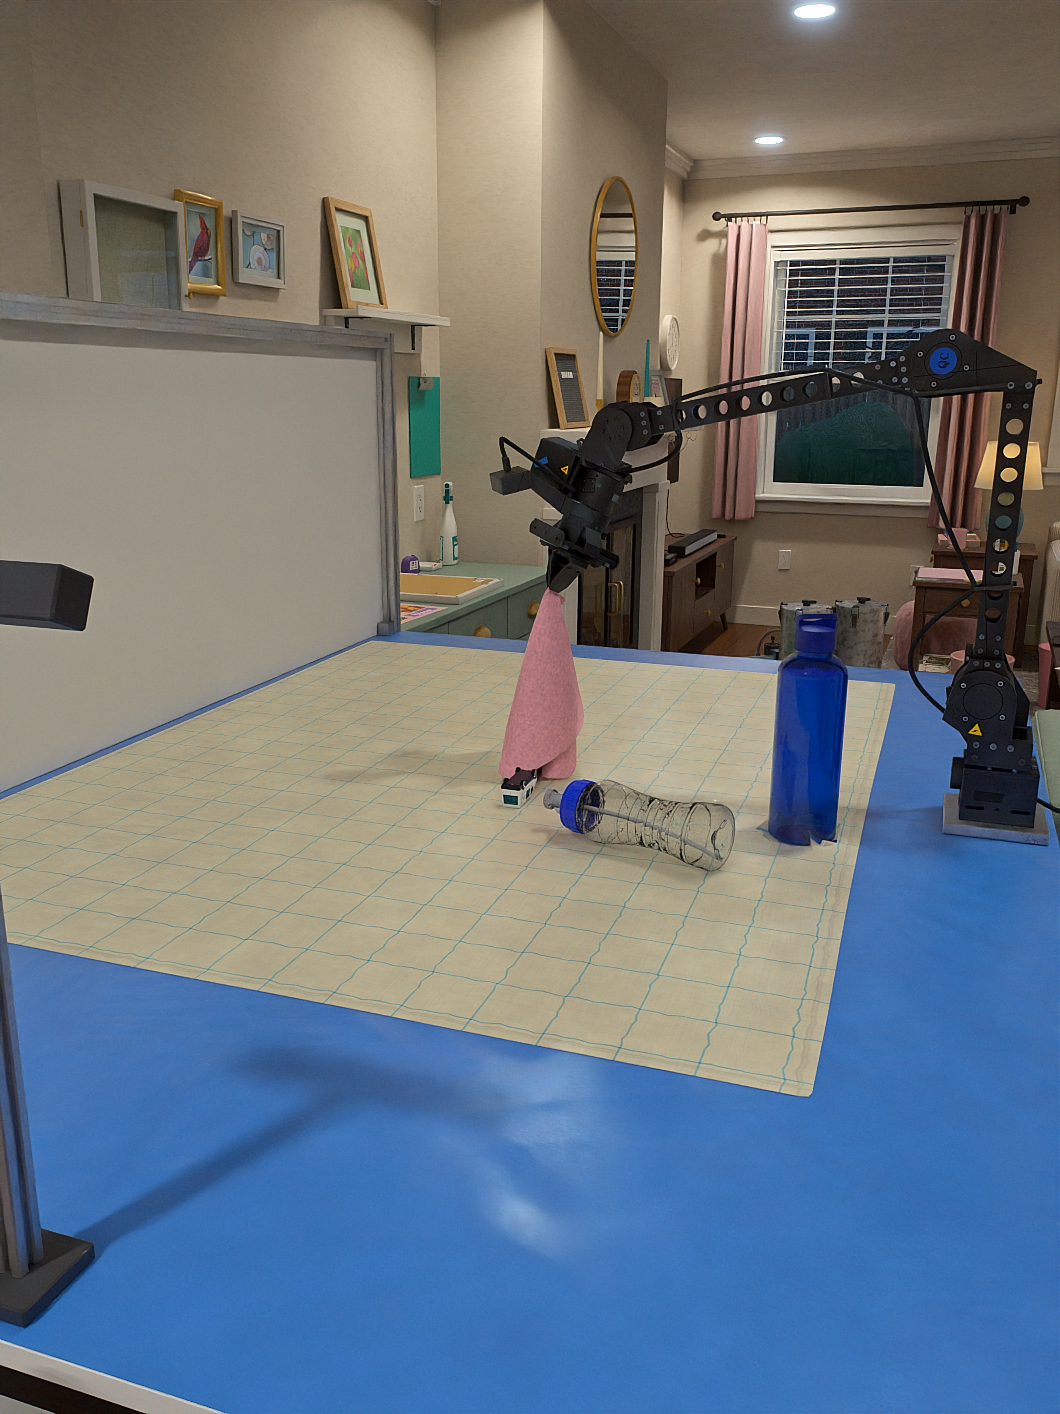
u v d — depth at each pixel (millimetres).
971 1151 827
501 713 1929
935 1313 682
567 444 1534
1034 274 6135
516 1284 701
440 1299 689
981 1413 616
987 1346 659
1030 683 5666
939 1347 658
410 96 3570
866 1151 825
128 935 1140
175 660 1870
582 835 1403
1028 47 4379
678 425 1462
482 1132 843
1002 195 6100
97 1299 688
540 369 3824
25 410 1520
